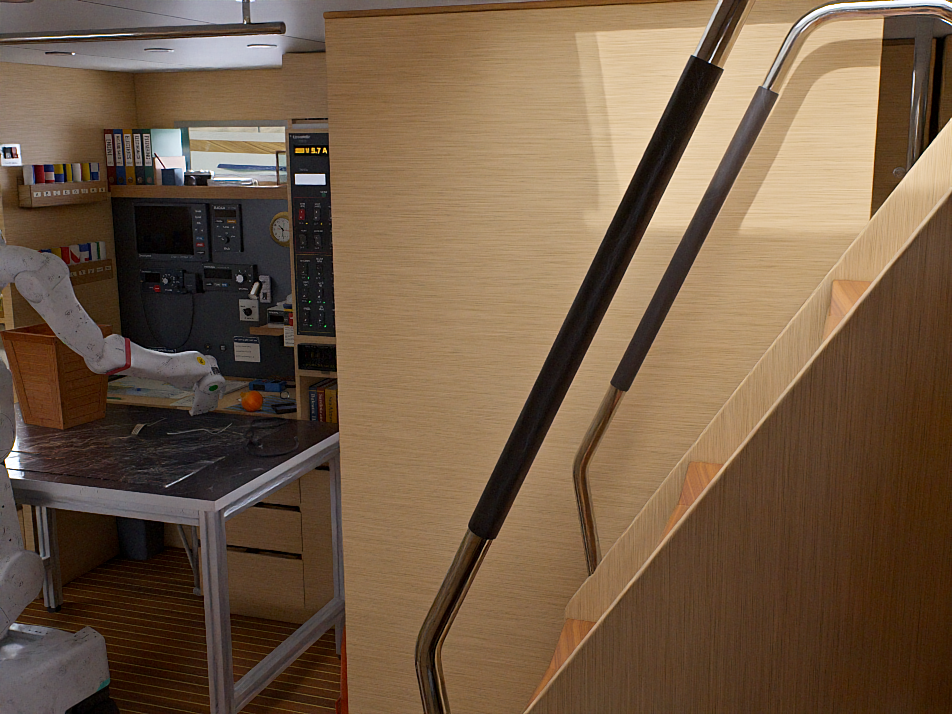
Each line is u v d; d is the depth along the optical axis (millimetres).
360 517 2034
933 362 935
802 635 1019
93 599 4190
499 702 2011
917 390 944
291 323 3742
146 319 4454
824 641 1013
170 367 3039
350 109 1884
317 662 3666
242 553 3918
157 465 3120
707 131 1694
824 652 1015
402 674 2069
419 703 2069
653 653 1072
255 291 4196
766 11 1633
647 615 1066
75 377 3522
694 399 1782
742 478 1009
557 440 1875
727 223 1711
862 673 1007
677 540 1041
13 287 3972
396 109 1856
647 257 1763
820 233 1668
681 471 1740
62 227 4197
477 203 1841
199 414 3703
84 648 2979
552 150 1781
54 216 4153
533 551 1930
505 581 1959
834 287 1577
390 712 2094
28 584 2990
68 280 2793
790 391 980
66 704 2920
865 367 954
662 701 1078
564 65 1748
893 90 3245
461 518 1965
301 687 3502
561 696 1114
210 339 4426
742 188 1693
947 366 932
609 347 1812
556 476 1888
